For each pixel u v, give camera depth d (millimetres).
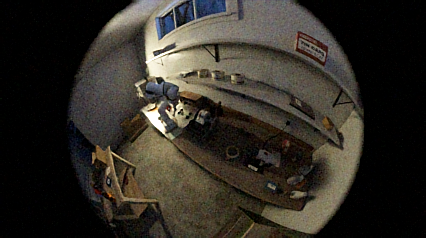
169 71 1156
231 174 611
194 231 681
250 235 248
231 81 595
